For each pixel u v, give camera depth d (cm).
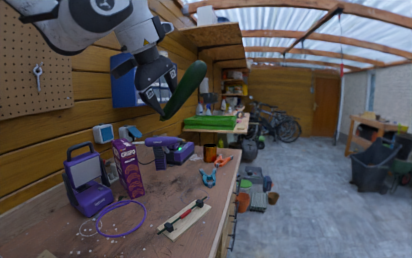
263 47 264.8
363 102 291.2
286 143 411.4
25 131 32.4
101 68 60.7
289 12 131.2
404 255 62.0
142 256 31.1
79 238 32.5
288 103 456.1
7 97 24.7
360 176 163.0
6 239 21.7
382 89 218.0
